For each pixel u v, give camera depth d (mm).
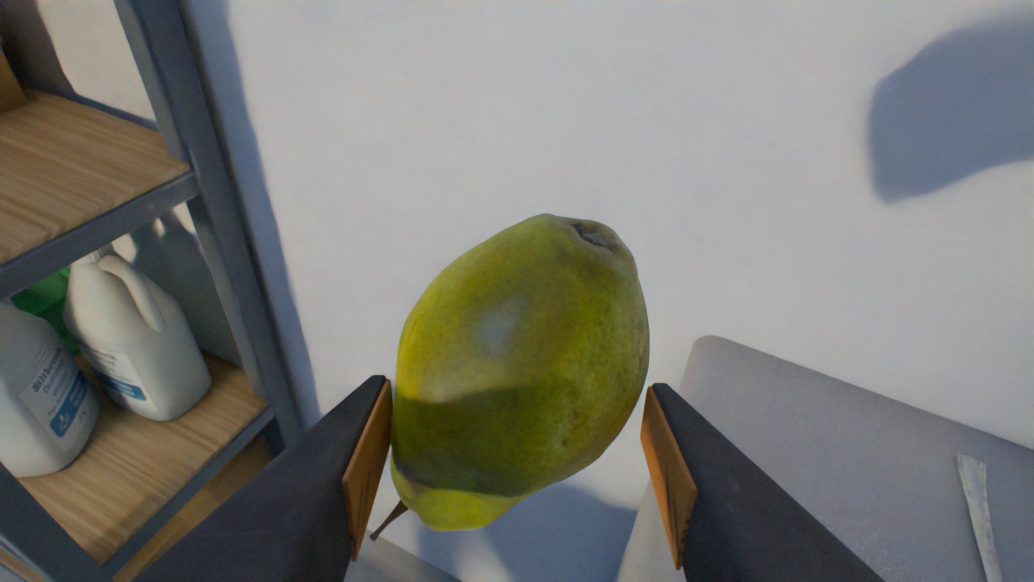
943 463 384
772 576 87
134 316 672
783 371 435
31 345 646
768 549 92
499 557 890
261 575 84
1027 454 395
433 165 486
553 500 720
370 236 576
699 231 413
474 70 417
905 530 344
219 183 593
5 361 613
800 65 325
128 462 724
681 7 334
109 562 642
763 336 442
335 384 793
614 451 607
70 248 480
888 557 331
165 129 543
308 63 481
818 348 427
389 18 423
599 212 441
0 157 538
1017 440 401
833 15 305
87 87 639
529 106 414
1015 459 391
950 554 335
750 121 354
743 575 88
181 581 83
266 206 623
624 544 707
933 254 353
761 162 366
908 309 380
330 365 768
